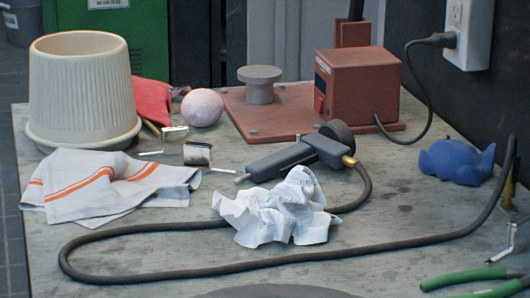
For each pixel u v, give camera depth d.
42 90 1.436
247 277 1.147
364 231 1.254
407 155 1.480
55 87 1.422
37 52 1.429
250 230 1.224
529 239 1.213
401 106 1.674
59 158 1.410
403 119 1.618
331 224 1.248
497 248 1.214
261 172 1.374
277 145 1.513
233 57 3.047
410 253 1.202
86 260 1.182
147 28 4.088
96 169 1.337
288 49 2.868
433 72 1.647
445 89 1.609
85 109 1.430
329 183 1.387
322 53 1.568
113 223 1.271
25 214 1.293
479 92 1.495
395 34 1.790
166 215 1.293
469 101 1.530
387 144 1.519
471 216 1.294
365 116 1.550
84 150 1.433
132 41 4.092
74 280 1.139
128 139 1.477
